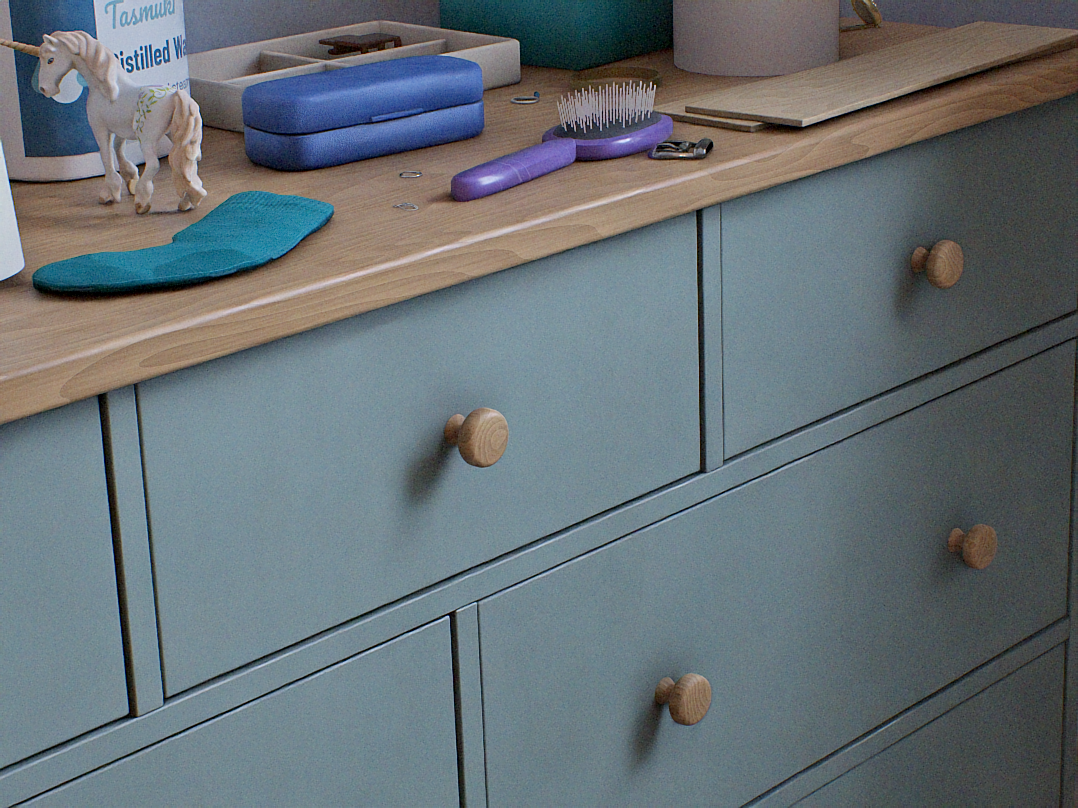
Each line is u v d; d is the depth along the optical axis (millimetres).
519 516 1418
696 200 1456
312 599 1305
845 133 1556
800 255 1576
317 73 1541
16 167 1483
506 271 1369
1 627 1154
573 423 1438
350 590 1325
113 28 1478
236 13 1795
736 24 1729
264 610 1280
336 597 1318
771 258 1553
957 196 1701
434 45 1780
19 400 1114
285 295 1224
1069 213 1820
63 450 1161
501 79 1729
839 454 1654
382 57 1747
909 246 1668
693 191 1452
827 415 1634
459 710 1411
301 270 1262
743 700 1625
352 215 1375
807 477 1630
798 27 1733
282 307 1224
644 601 1523
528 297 1387
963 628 1822
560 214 1368
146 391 1192
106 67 1403
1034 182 1774
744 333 1547
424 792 1403
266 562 1274
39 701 1179
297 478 1279
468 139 1564
